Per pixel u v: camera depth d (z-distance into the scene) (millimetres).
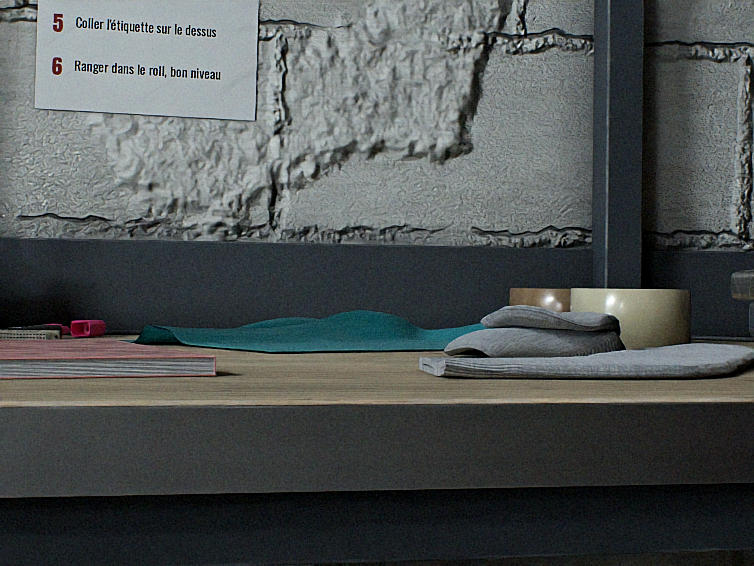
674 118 1430
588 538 611
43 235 1291
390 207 1364
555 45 1402
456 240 1378
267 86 1338
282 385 613
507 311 829
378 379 663
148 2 1311
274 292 1321
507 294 1372
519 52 1394
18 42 1287
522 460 551
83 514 563
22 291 1270
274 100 1339
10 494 507
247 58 1332
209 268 1308
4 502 556
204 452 523
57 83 1292
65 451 512
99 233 1302
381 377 679
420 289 1353
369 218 1359
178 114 1317
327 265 1332
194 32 1321
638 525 616
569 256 1386
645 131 1423
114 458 516
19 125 1287
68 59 1295
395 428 539
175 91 1316
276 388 593
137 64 1309
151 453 519
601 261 1370
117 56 1305
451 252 1360
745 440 572
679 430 565
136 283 1293
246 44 1331
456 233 1378
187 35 1319
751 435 572
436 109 1374
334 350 946
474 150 1383
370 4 1360
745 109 1448
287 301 1324
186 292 1303
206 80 1323
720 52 1442
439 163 1375
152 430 519
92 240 1284
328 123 1351
